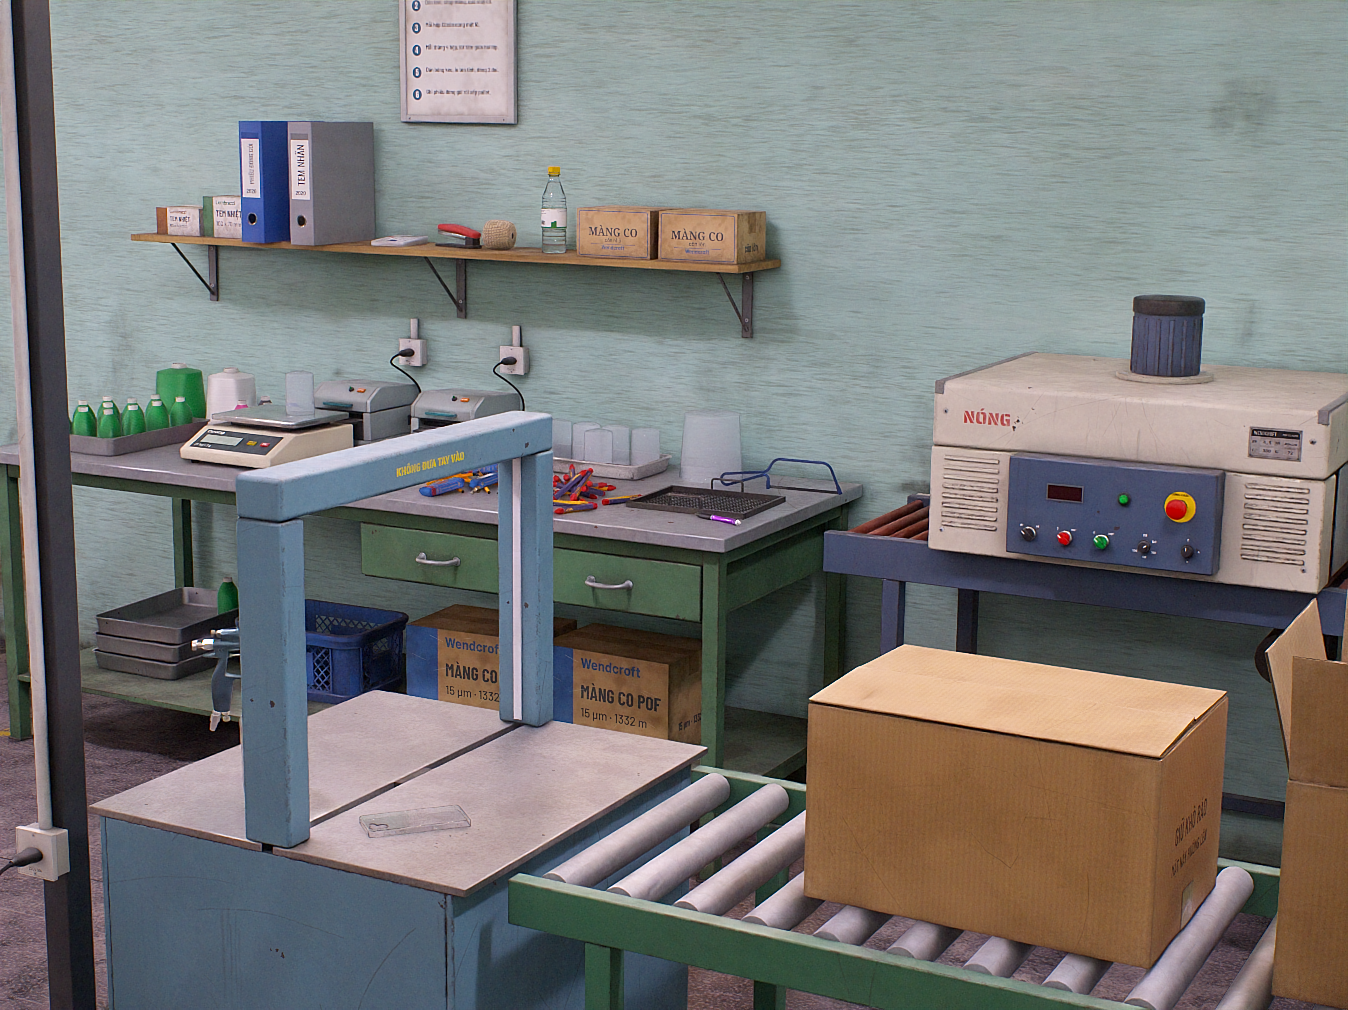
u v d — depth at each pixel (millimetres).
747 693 5319
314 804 3005
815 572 5167
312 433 5207
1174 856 2510
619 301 5302
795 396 5111
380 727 3377
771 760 4868
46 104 2853
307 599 5589
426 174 5517
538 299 5417
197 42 5806
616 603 4580
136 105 5949
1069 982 2432
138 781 5229
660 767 3191
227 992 2921
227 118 5801
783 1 4950
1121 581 4161
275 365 5869
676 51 5106
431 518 4783
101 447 5304
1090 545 4064
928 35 4793
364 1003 2803
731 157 5084
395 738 3320
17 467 5386
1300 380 4303
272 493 2729
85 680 5467
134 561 6253
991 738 2510
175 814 2956
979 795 2530
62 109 6085
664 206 5195
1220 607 4074
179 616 5743
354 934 2791
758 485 5014
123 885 2983
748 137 5053
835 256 4997
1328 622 3979
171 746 5514
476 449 3133
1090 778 2456
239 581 2782
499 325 5488
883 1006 2503
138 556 6241
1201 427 3981
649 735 4859
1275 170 4475
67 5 6008
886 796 2593
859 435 5047
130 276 6069
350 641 5211
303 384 5833
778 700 5279
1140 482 3995
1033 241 4757
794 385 5107
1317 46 4391
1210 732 2608
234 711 5206
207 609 5826
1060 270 4739
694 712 4936
